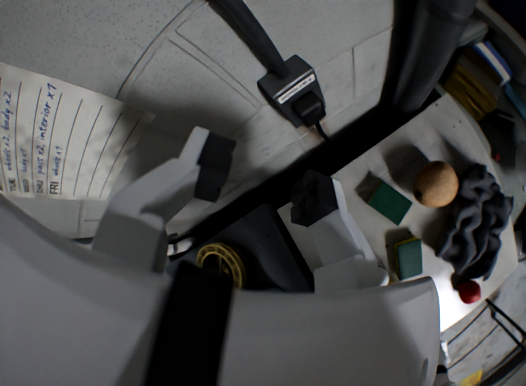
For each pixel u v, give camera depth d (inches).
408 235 14.40
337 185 2.68
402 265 13.35
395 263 14.78
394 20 6.46
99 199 9.46
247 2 4.33
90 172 7.19
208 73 7.02
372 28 7.19
